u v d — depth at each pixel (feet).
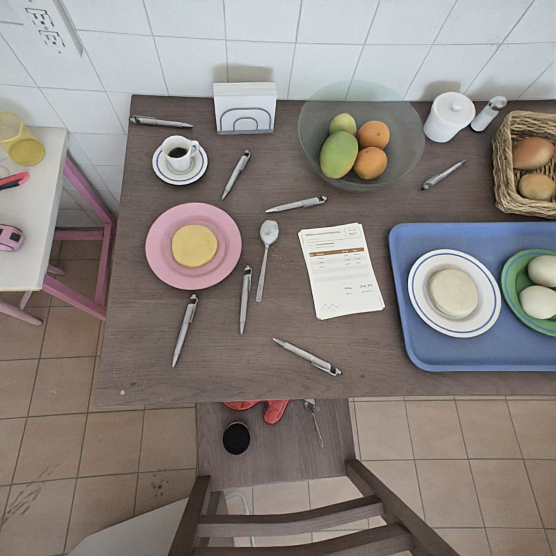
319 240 2.604
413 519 1.986
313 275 2.510
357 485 2.711
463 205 2.798
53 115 3.153
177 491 4.160
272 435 3.049
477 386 2.348
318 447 3.044
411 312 2.468
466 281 2.475
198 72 2.766
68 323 4.693
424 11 2.420
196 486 2.690
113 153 3.634
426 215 2.748
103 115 3.156
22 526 3.987
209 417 3.061
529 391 2.362
